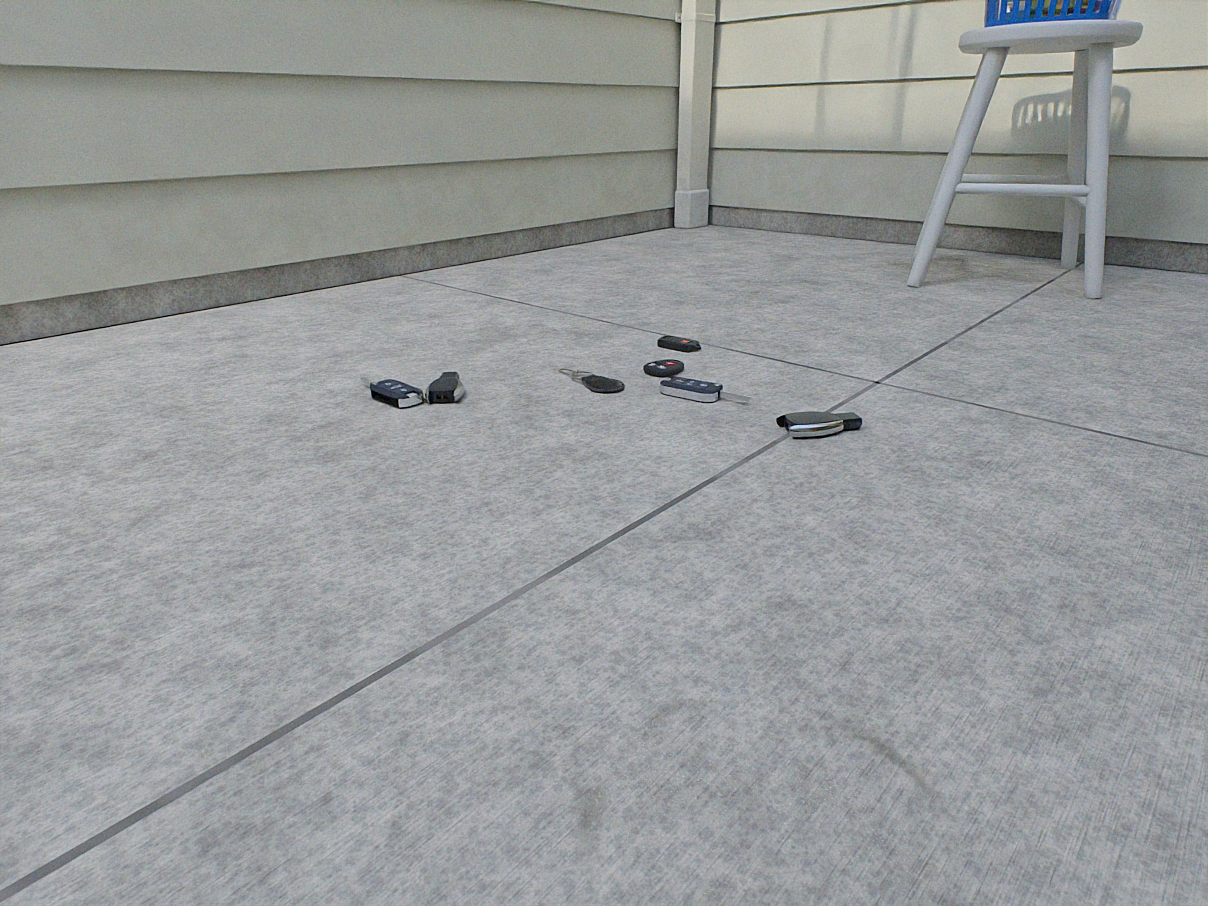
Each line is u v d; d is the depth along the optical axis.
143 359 1.053
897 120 1.831
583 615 0.499
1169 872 0.326
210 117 1.253
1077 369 0.964
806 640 0.472
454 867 0.332
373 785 0.373
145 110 1.183
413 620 0.496
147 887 0.325
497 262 1.736
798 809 0.357
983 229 1.780
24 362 1.047
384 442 0.771
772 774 0.377
